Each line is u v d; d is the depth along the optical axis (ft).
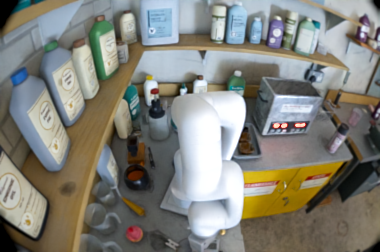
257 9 3.028
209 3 2.974
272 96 2.860
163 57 3.701
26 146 1.191
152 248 1.959
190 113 1.073
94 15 2.296
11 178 0.596
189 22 3.226
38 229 0.727
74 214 0.919
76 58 1.452
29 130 0.836
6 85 0.896
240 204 1.234
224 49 2.880
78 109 1.532
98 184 2.523
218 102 1.363
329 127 3.673
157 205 2.406
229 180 1.171
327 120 3.854
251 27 2.993
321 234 4.365
